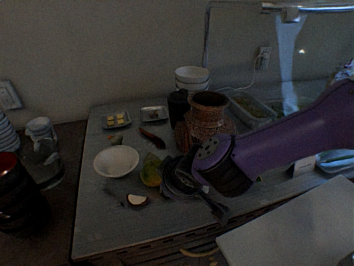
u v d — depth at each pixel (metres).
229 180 0.175
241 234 0.391
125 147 0.597
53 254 0.435
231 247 0.370
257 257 0.352
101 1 0.691
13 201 0.378
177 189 0.294
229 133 0.525
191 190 0.297
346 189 0.474
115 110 0.883
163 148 0.668
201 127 0.521
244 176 0.176
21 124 0.861
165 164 0.316
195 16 0.819
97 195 0.510
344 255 0.350
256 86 1.104
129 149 0.593
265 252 0.358
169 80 0.960
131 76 0.895
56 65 0.770
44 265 0.416
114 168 0.583
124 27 0.767
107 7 0.708
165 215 0.465
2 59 0.701
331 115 0.129
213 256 0.711
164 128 0.763
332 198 0.453
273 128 0.158
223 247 0.370
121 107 0.905
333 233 0.383
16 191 0.376
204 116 0.512
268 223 0.408
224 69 1.008
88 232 0.424
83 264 0.512
